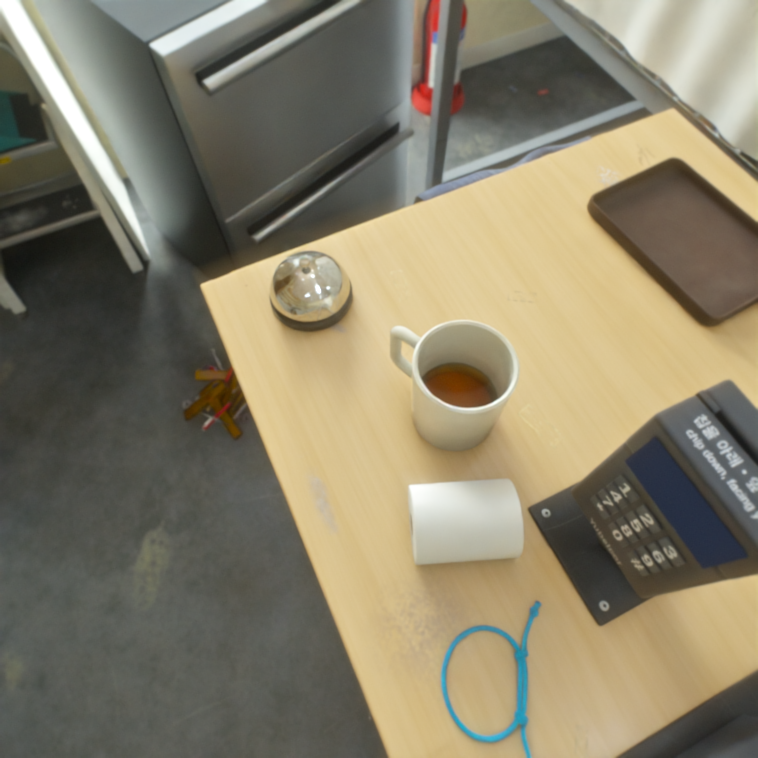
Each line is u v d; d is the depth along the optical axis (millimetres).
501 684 393
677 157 611
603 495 349
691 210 594
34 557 1314
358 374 511
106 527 1344
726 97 659
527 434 481
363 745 1128
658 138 652
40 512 1364
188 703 1169
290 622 1237
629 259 569
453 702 388
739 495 252
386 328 534
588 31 826
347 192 1434
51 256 1746
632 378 504
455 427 418
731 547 258
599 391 499
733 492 253
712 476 257
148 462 1420
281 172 1210
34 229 1511
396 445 478
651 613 413
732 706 380
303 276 503
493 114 2026
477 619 412
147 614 1251
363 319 540
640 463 298
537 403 494
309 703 1164
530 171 631
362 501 455
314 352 523
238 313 546
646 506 311
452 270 566
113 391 1518
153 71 927
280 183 1230
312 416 492
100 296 1670
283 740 1135
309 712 1157
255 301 552
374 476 465
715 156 636
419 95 2007
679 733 374
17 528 1347
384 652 403
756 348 517
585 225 591
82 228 1799
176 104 948
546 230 589
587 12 793
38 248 1762
